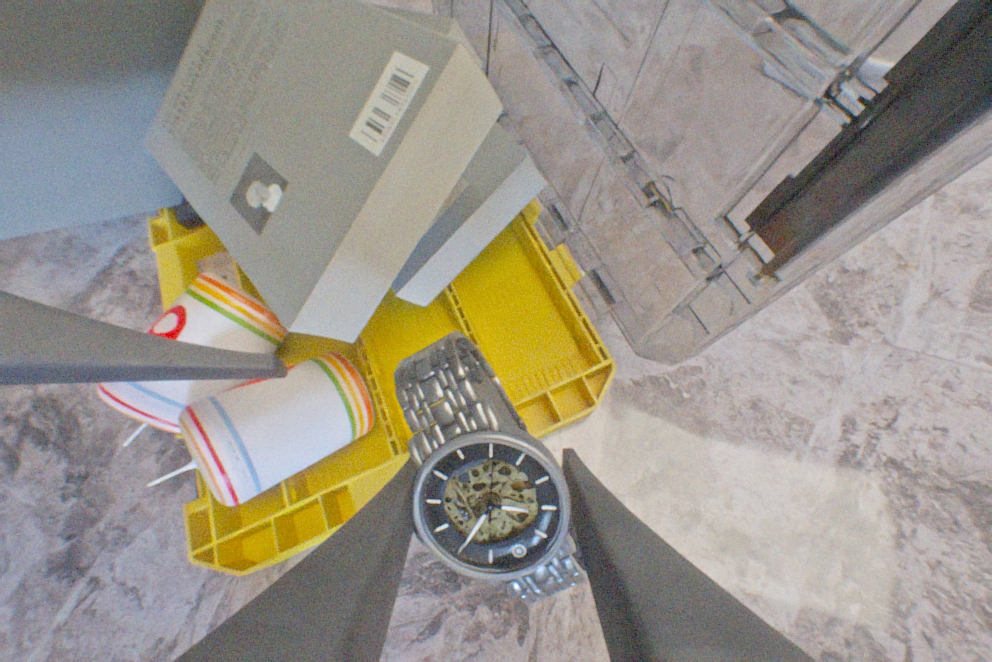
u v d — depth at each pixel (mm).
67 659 222
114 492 252
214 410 180
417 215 148
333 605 64
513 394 249
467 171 225
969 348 238
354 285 147
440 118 130
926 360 238
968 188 275
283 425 188
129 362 88
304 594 67
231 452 174
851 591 202
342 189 136
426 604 215
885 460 221
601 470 231
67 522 248
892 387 234
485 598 213
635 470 229
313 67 155
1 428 274
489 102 140
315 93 152
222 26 195
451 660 205
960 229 265
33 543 246
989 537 206
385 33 137
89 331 88
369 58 139
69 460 262
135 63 209
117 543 241
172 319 203
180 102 207
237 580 227
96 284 311
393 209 139
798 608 201
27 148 206
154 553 237
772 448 227
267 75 170
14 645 227
